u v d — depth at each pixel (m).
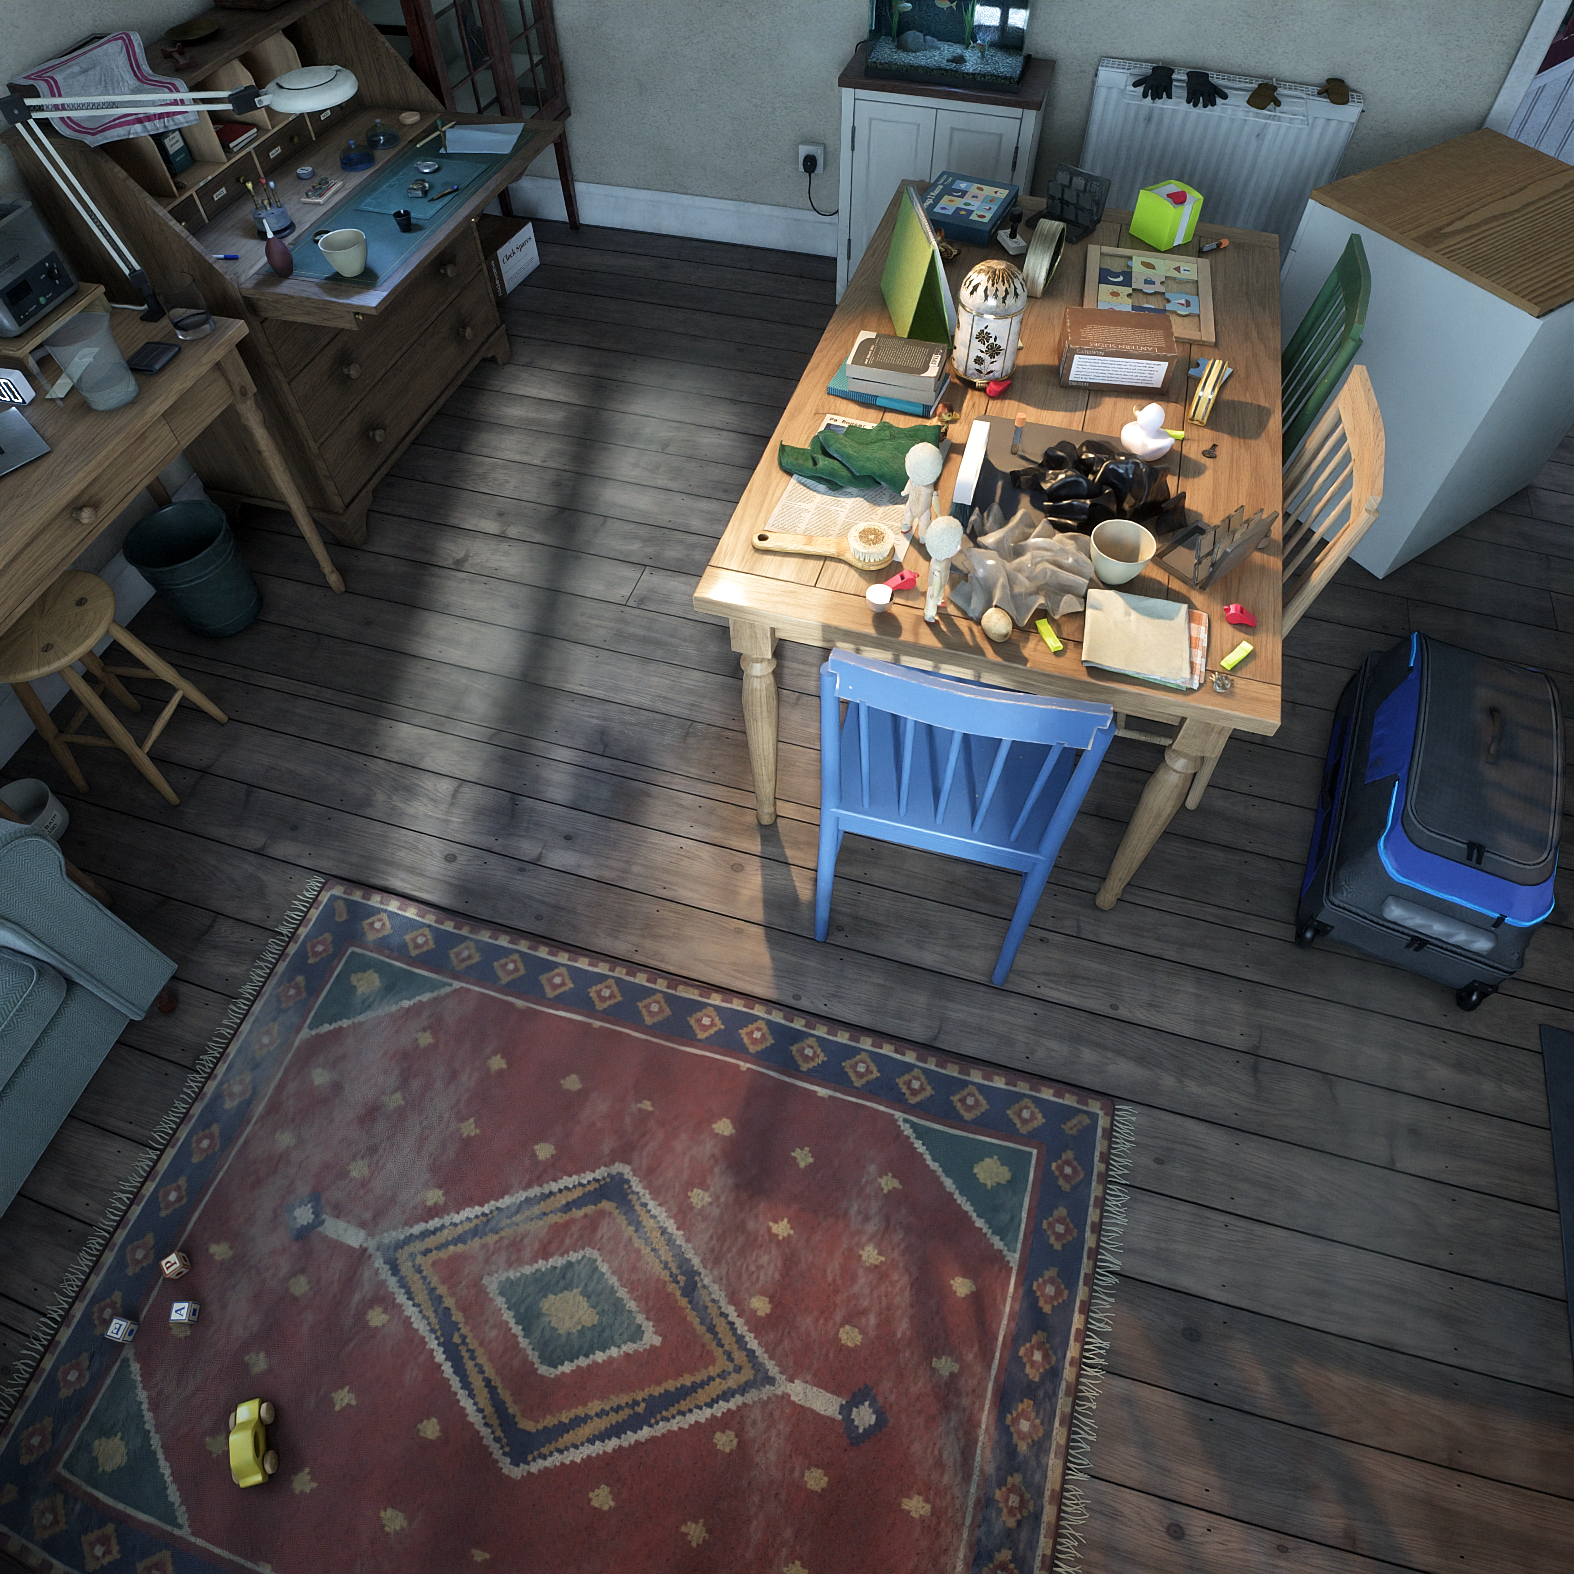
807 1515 1.465
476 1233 1.700
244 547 2.714
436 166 2.366
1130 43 2.784
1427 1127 1.789
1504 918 1.712
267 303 2.119
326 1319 1.620
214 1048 1.895
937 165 2.915
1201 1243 1.685
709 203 3.542
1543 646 2.468
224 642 2.510
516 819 2.195
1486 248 2.103
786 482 1.691
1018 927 1.783
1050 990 1.956
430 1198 1.733
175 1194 1.734
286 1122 1.809
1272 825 2.169
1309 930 1.942
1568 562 2.646
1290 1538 1.437
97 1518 1.450
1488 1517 1.442
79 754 2.310
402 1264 1.670
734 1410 1.547
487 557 2.675
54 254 1.892
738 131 3.317
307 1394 1.556
